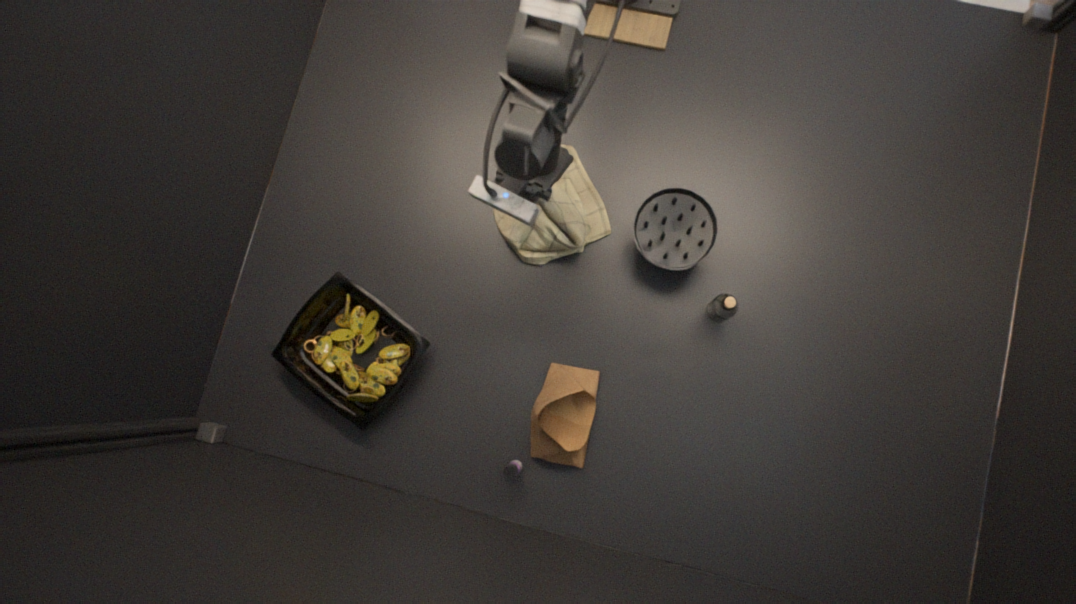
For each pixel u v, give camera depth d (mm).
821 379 887
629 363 906
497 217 929
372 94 987
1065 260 803
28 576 412
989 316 886
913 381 879
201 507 627
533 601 594
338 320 929
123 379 777
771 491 870
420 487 898
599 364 908
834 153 931
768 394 888
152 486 654
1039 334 820
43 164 611
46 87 596
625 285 922
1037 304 838
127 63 678
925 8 955
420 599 534
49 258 641
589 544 861
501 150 630
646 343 908
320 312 918
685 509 873
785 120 943
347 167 972
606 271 926
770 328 901
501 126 967
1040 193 888
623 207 938
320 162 976
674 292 916
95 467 670
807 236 916
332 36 1005
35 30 572
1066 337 769
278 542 584
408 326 883
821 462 871
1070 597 670
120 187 706
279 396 928
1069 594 672
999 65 936
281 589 487
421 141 971
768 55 959
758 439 881
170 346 845
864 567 849
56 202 634
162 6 705
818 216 920
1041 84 928
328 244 957
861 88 943
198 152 813
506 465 895
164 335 829
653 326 911
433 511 833
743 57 960
